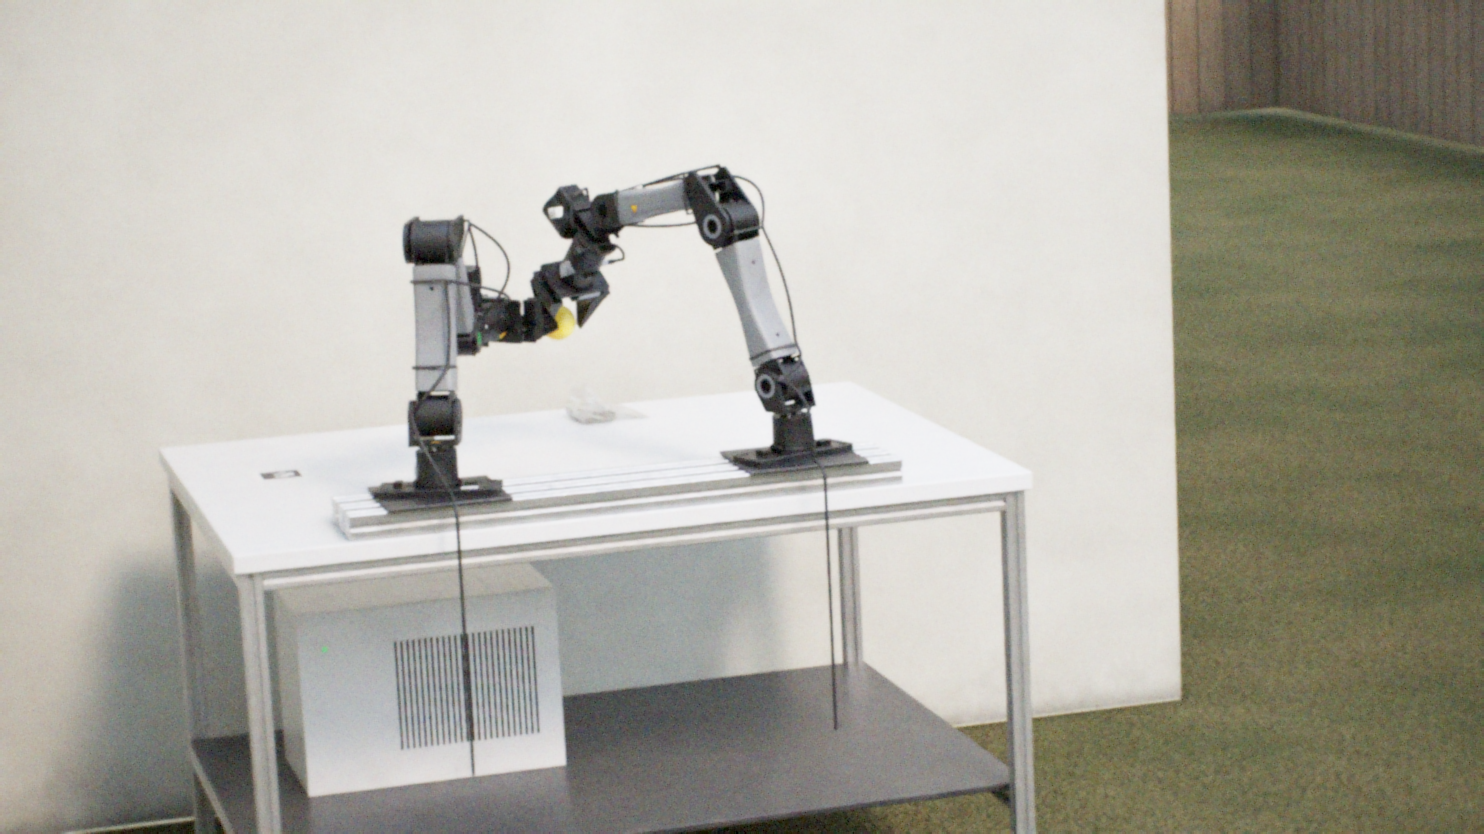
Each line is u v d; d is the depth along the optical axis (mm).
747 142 6453
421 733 5714
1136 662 6841
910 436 5787
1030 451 6706
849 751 5798
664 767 5756
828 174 6505
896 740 5850
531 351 6409
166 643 6319
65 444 6210
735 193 5468
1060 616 6781
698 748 5859
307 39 6204
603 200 5586
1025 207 6620
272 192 6233
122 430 6233
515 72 6314
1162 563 6820
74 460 6219
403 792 5683
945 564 6699
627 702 6172
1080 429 6726
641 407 6171
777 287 6515
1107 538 6780
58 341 6176
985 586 6728
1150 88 6647
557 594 6501
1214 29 17617
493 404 6407
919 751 5778
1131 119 6648
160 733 6344
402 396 6359
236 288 6245
